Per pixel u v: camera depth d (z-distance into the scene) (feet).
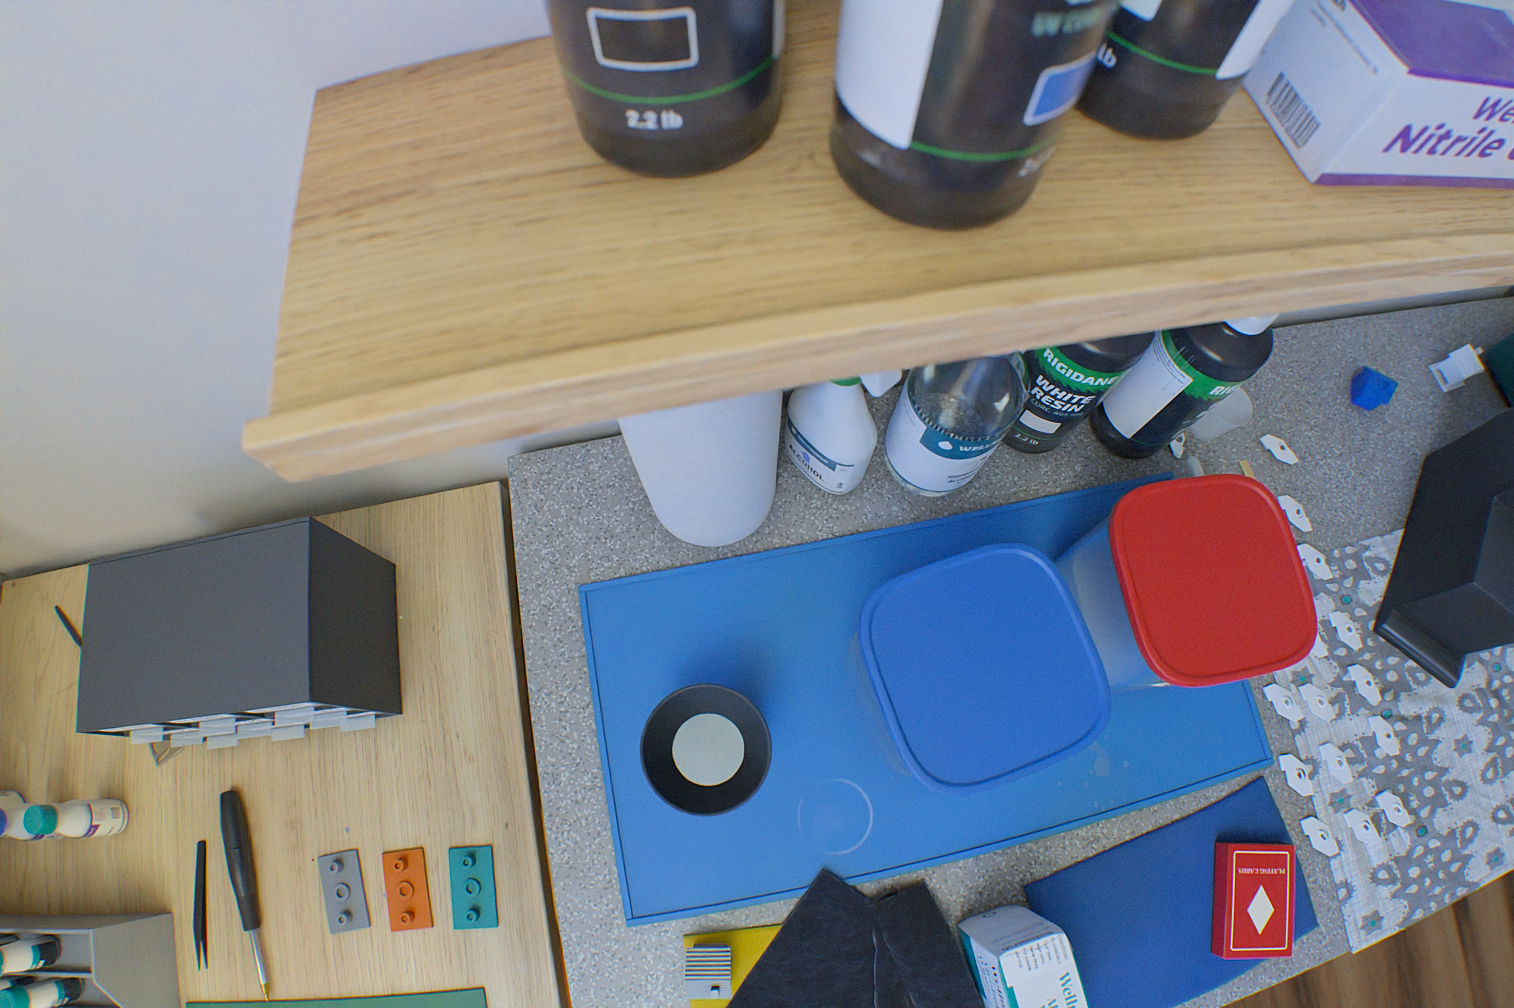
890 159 0.717
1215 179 0.837
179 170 1.006
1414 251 0.749
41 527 1.996
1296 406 2.122
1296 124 0.826
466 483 2.375
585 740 1.830
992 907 1.652
